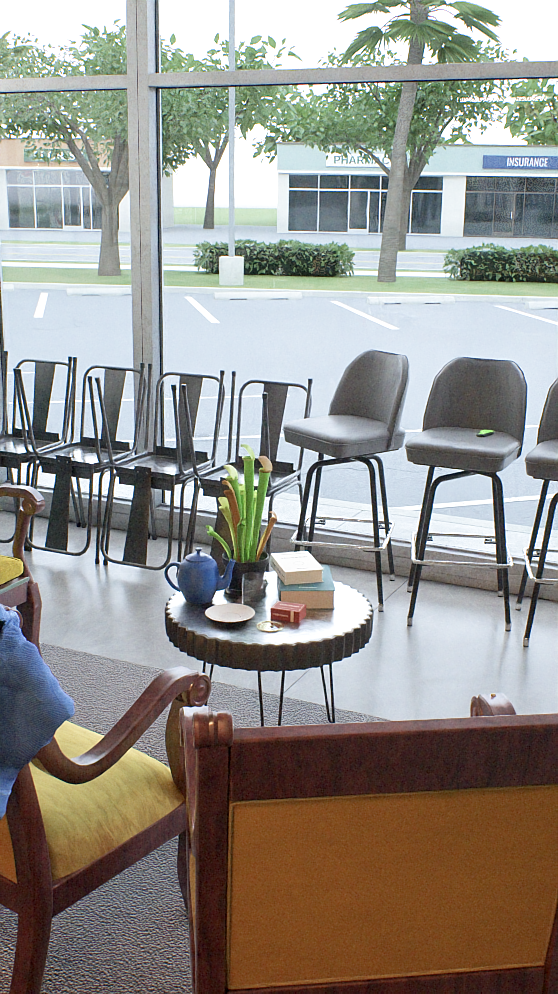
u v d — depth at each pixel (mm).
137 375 5521
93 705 3799
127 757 2596
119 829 2437
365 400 4877
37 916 2235
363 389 4880
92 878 2366
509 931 2013
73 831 2359
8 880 2294
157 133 5232
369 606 3440
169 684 2463
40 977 2273
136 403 5563
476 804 1865
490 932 2008
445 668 4166
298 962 1982
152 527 5606
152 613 4661
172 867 2898
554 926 2013
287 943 1958
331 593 3401
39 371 5741
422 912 1964
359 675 4095
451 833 1887
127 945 2595
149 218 5282
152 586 4977
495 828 1895
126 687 3940
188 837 2405
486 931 2006
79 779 2268
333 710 3659
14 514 6034
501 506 4447
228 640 3164
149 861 2923
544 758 1828
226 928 1924
